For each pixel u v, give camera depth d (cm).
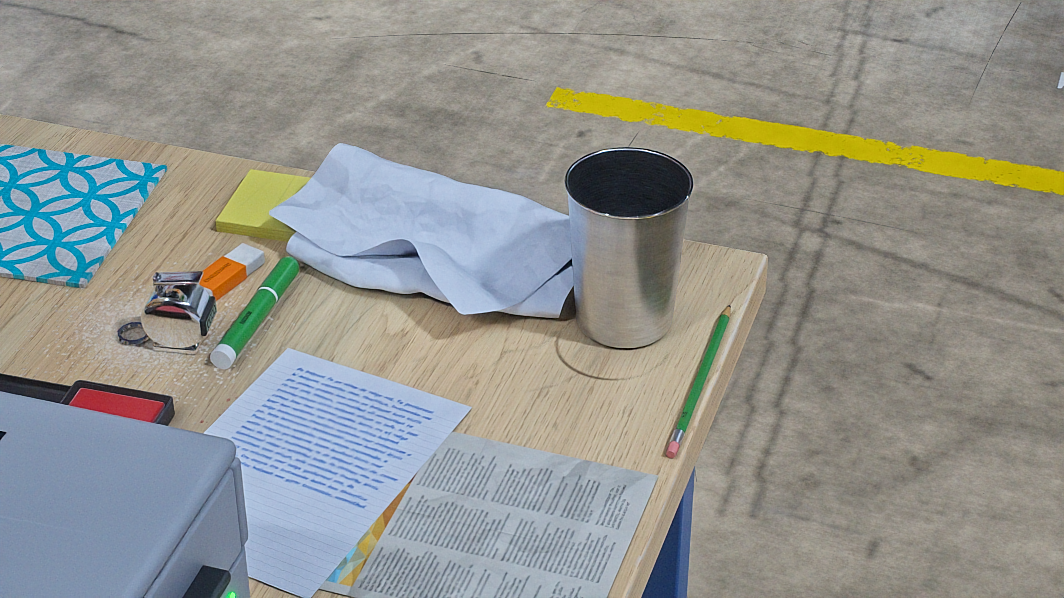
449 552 130.5
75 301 152.3
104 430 111.3
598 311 145.8
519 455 138.1
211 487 108.4
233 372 145.5
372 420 141.0
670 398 143.2
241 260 154.6
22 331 149.4
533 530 132.2
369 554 130.3
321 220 156.6
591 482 135.9
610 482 135.9
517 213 154.4
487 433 140.1
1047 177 336.0
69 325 150.0
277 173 164.6
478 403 142.7
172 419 141.3
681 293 153.2
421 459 137.7
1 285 154.0
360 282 152.3
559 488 135.4
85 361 146.5
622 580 128.6
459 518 133.1
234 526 112.5
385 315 151.0
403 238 155.4
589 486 135.6
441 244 155.2
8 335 149.0
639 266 142.6
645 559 131.3
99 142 170.2
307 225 155.7
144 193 163.3
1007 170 337.7
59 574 102.3
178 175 166.2
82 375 145.2
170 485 107.7
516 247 152.9
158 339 146.7
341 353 147.3
